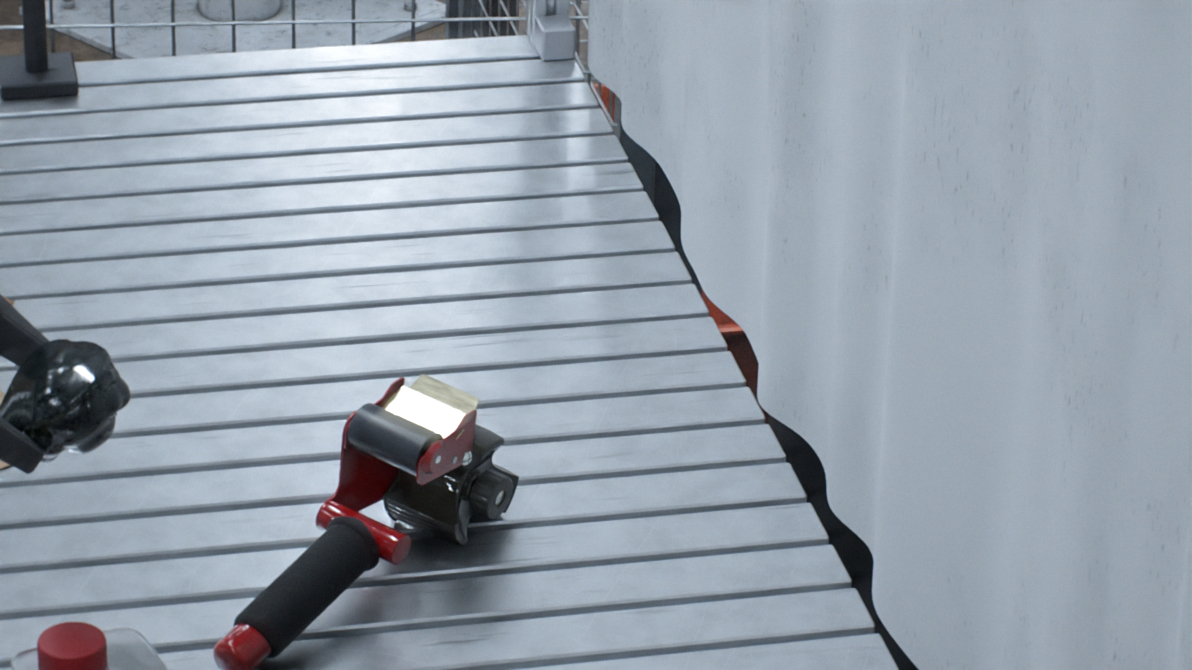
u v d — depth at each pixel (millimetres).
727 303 2287
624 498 2071
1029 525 1728
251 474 2083
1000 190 1743
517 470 2097
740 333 3279
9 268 2319
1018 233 1727
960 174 1782
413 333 2254
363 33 4676
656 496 2074
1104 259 1572
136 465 2088
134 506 2045
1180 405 1521
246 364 2208
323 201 2427
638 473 2107
